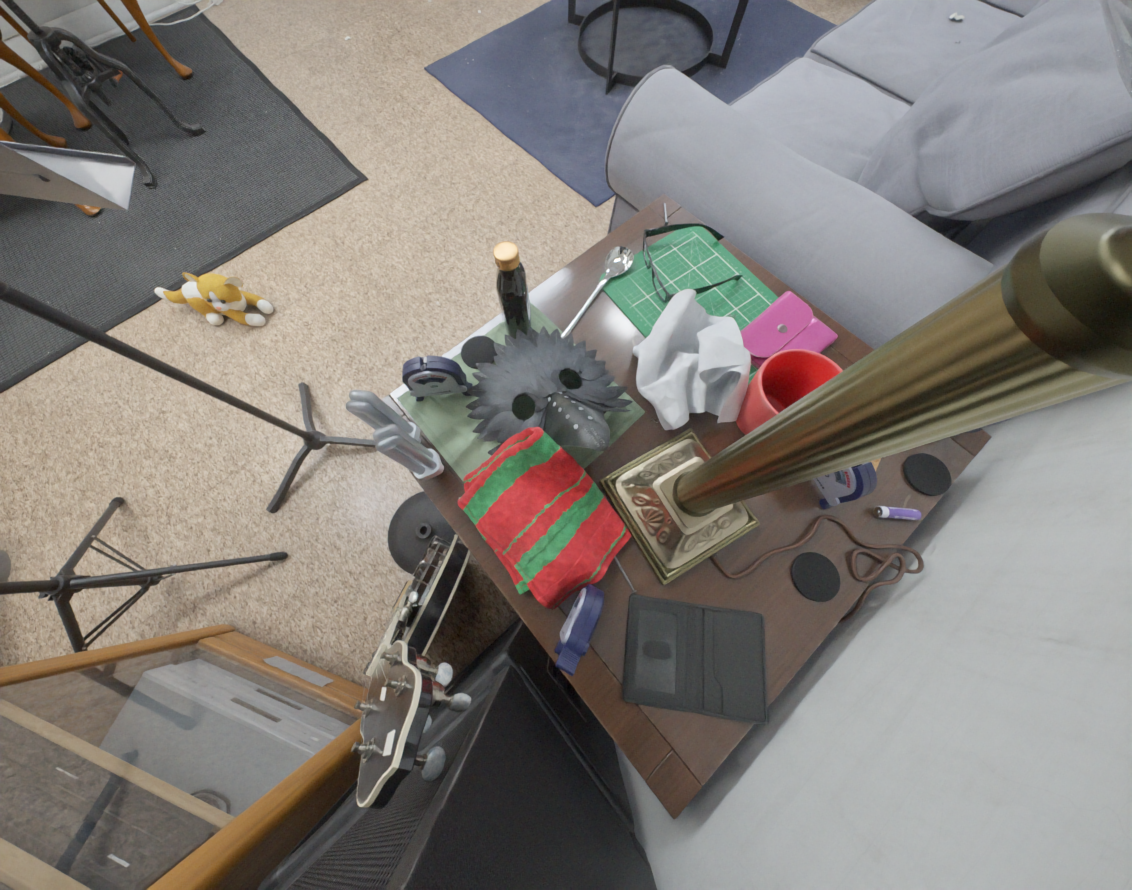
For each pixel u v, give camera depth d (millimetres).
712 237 598
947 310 122
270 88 1663
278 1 1894
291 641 954
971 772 270
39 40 1178
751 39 1692
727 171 652
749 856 339
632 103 706
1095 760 230
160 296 1223
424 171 1482
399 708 257
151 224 1418
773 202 627
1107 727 237
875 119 844
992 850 232
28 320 1289
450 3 1852
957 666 337
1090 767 229
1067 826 217
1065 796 227
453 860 174
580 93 1601
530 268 1316
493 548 441
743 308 554
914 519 445
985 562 402
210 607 985
